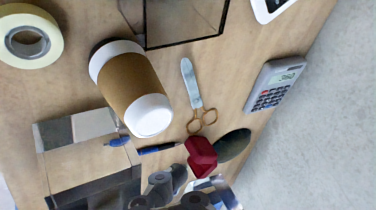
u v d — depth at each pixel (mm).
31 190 416
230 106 509
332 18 455
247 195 765
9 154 350
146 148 475
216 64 410
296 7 404
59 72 302
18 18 230
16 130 329
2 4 237
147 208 161
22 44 264
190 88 407
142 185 563
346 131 472
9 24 230
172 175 216
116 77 264
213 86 443
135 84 256
